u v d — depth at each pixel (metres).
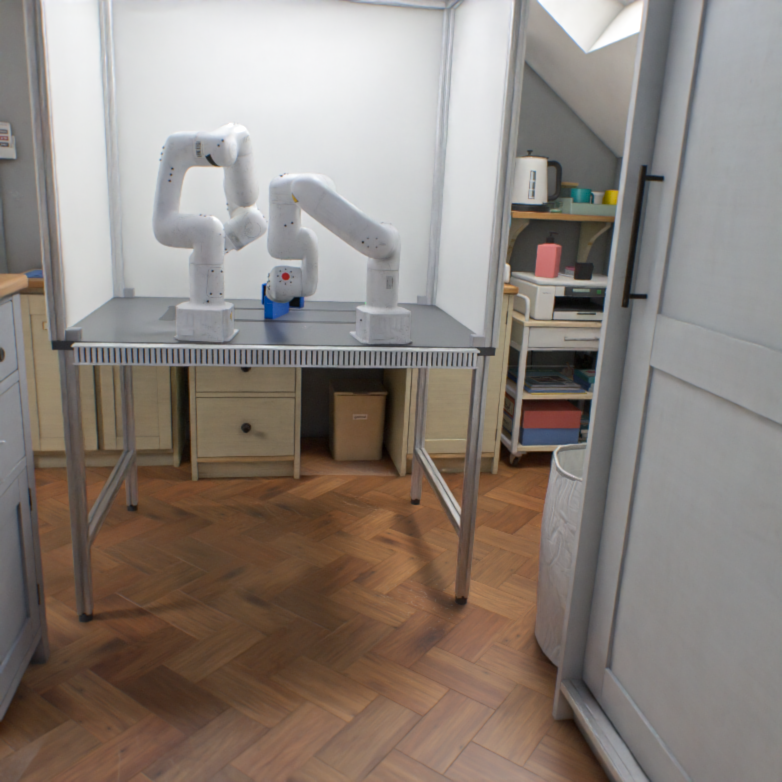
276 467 2.765
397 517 2.474
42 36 1.443
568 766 1.418
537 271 2.906
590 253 3.237
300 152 2.244
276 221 1.758
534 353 3.317
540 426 2.950
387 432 3.113
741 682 1.032
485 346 1.766
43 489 2.554
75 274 1.799
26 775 1.332
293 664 1.681
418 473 2.558
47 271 1.561
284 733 1.467
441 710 1.555
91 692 1.556
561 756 1.443
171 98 2.146
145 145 2.168
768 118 0.978
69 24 1.733
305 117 2.219
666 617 1.220
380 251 1.639
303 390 3.170
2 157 2.697
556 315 2.829
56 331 1.601
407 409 2.765
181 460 2.885
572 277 2.941
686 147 1.165
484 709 1.565
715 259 1.091
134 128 2.151
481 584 2.071
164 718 1.491
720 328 1.079
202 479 2.710
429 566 2.157
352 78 2.211
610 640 1.403
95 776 1.338
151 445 2.756
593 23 2.517
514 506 2.611
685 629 1.166
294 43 2.160
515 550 2.283
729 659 1.058
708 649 1.107
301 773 1.368
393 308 1.770
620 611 1.374
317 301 2.363
